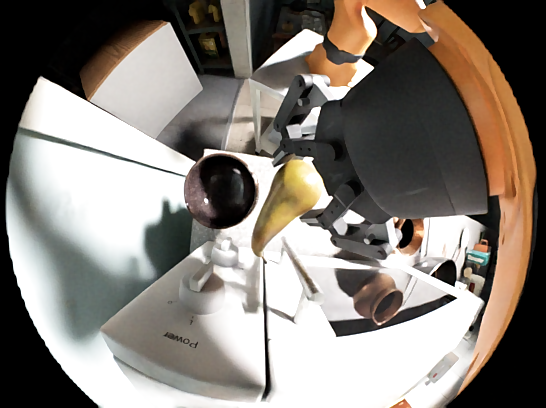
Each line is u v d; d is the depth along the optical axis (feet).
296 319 0.359
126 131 0.729
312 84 0.270
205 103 3.797
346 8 0.458
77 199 0.469
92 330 0.400
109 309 0.649
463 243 1.196
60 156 0.298
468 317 0.221
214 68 3.751
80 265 0.470
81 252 0.493
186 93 3.396
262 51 3.818
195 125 3.809
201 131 3.829
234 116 3.872
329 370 0.204
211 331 0.283
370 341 0.278
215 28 2.042
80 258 0.479
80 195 0.489
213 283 0.384
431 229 1.142
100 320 0.518
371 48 4.049
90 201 0.574
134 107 2.362
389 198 0.164
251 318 0.361
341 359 0.232
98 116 0.462
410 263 1.134
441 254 1.176
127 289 0.910
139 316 0.240
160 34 1.398
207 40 2.549
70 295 0.326
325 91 0.270
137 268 1.077
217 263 0.642
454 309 0.296
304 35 1.273
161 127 3.611
